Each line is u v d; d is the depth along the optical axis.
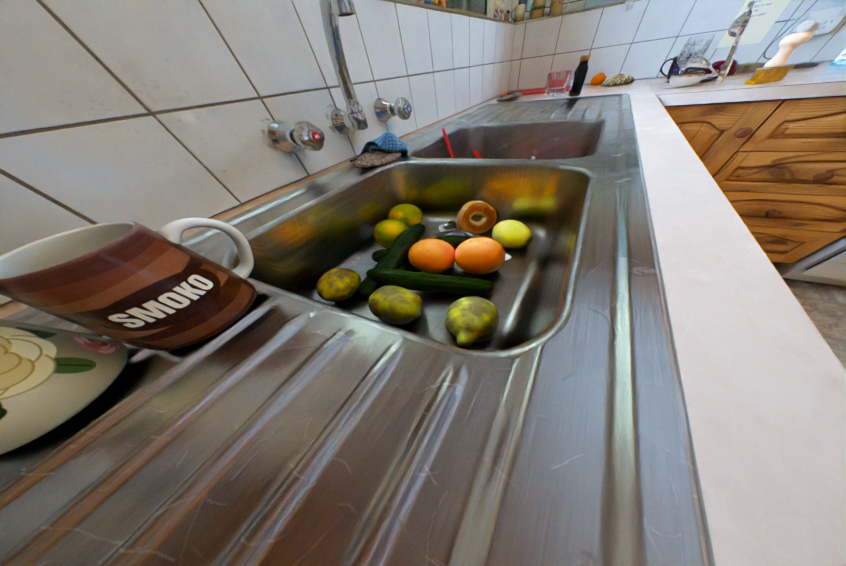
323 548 0.096
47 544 0.106
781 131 0.741
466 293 0.364
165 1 0.269
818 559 0.078
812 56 0.902
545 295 0.261
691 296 0.162
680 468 0.095
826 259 0.938
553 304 0.198
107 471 0.121
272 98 0.388
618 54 1.083
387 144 0.487
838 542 0.080
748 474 0.095
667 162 0.340
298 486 0.109
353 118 0.474
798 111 0.693
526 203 0.461
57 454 0.131
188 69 0.300
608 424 0.113
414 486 0.107
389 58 0.562
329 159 0.514
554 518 0.092
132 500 0.115
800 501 0.088
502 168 0.427
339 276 0.371
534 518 0.092
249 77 0.354
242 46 0.336
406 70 0.624
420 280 0.353
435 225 0.558
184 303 0.159
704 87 0.767
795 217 0.900
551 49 1.152
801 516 0.085
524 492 0.098
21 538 0.109
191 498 0.112
